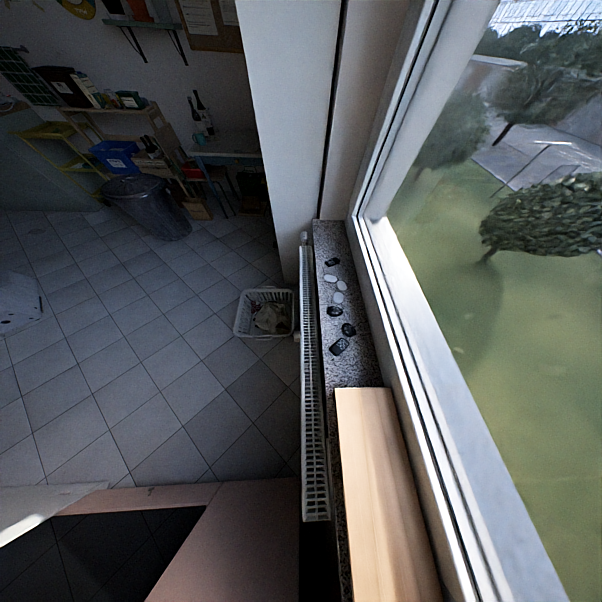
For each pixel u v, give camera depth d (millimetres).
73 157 1852
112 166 1723
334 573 590
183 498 728
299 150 625
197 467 923
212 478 903
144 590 424
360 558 267
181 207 2178
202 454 952
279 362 1230
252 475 915
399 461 330
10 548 537
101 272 1593
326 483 407
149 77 1425
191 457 943
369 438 347
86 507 695
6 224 1890
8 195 1809
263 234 1978
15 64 1310
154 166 1724
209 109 1571
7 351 1195
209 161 1528
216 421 1033
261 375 1179
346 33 390
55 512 675
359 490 307
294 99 507
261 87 483
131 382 1125
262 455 960
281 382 1161
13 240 1766
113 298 1452
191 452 954
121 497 745
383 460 330
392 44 404
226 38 1262
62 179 1764
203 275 1623
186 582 437
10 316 1189
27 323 1307
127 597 411
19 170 1593
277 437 1004
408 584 257
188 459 939
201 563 480
